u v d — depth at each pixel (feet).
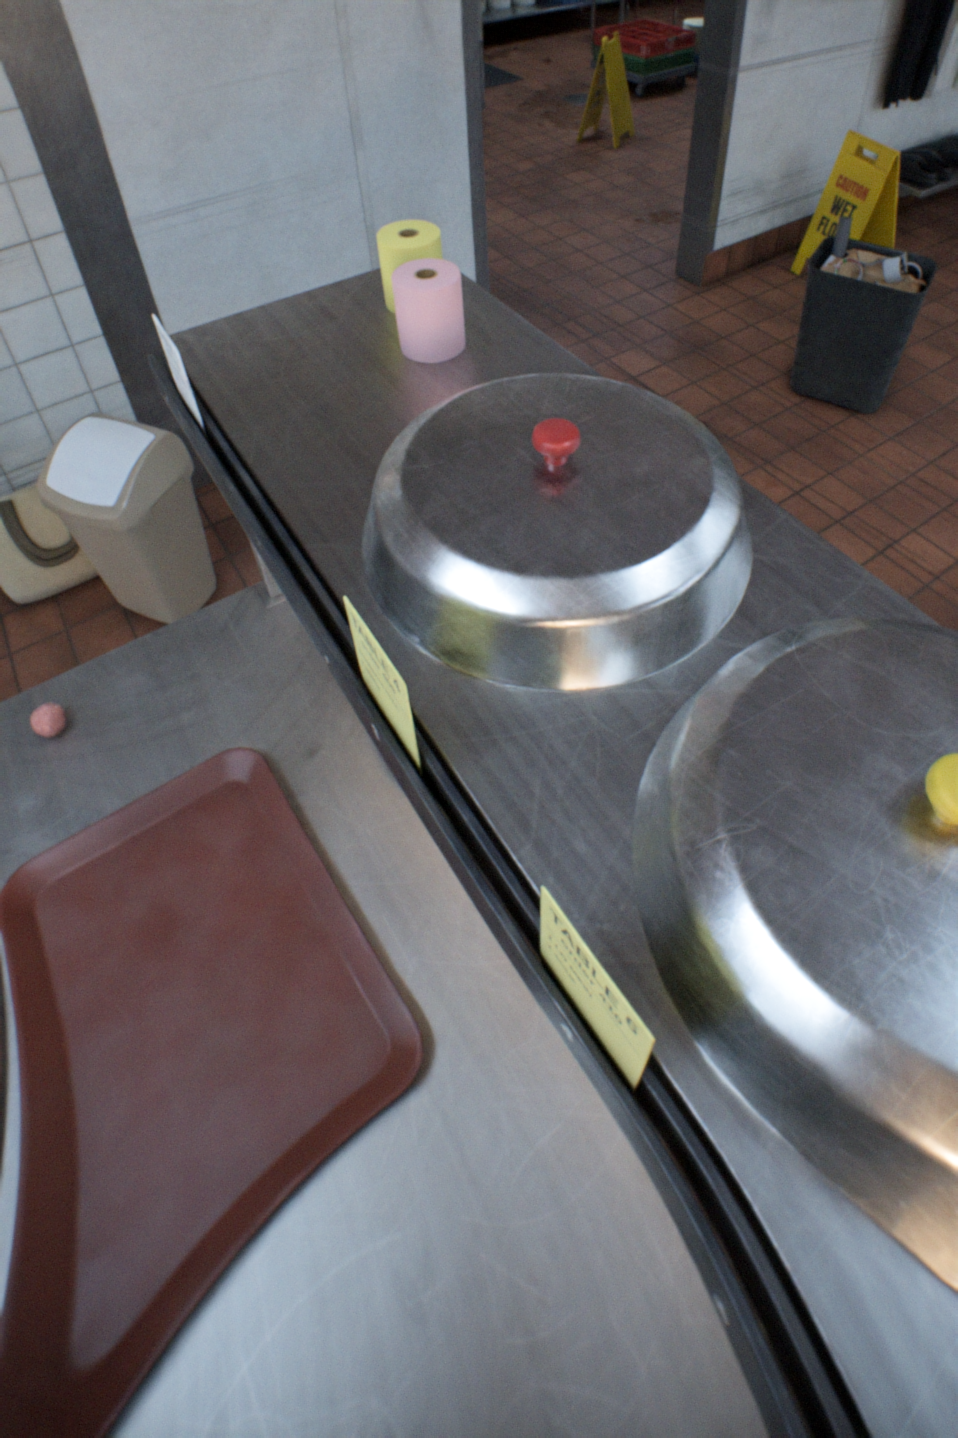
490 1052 2.344
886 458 8.858
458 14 7.526
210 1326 2.010
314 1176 2.138
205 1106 2.245
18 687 6.838
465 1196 2.100
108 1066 2.322
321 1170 2.145
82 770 3.047
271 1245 2.065
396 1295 2.002
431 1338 1.966
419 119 7.893
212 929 2.607
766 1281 1.043
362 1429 1.919
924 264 8.877
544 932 1.258
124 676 3.370
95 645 7.172
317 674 3.364
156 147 6.665
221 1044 2.355
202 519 8.352
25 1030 2.350
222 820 2.892
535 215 13.692
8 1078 2.336
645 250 12.655
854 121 11.747
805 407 9.569
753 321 11.026
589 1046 1.217
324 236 7.991
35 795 2.967
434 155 8.199
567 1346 1.955
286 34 6.761
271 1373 1.965
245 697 3.288
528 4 22.065
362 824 2.886
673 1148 1.188
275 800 2.900
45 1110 2.237
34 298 6.742
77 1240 2.109
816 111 11.150
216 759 3.011
